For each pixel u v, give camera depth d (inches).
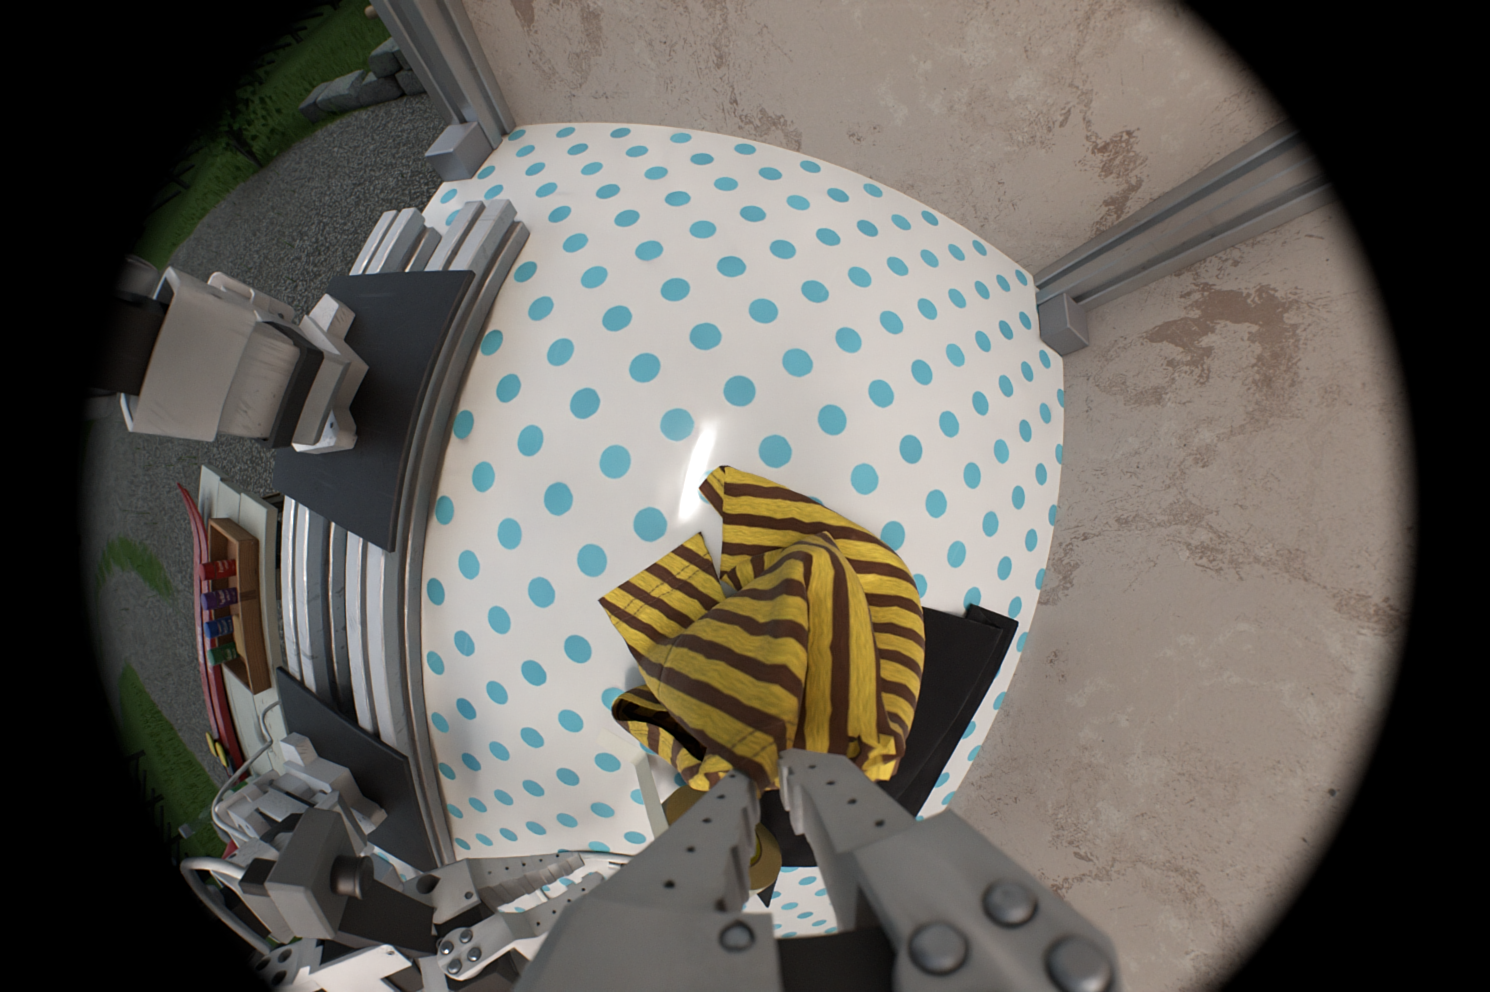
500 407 6.84
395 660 5.47
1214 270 2.83
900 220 8.01
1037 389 8.77
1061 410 8.97
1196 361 3.90
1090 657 6.29
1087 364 7.82
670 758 6.18
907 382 8.07
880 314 7.94
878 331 7.94
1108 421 7.03
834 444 7.85
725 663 4.48
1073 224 5.75
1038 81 2.59
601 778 7.34
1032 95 2.98
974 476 8.40
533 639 7.09
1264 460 2.40
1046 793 5.67
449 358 5.99
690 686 4.35
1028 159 4.67
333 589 5.61
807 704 4.38
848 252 7.80
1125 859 2.71
